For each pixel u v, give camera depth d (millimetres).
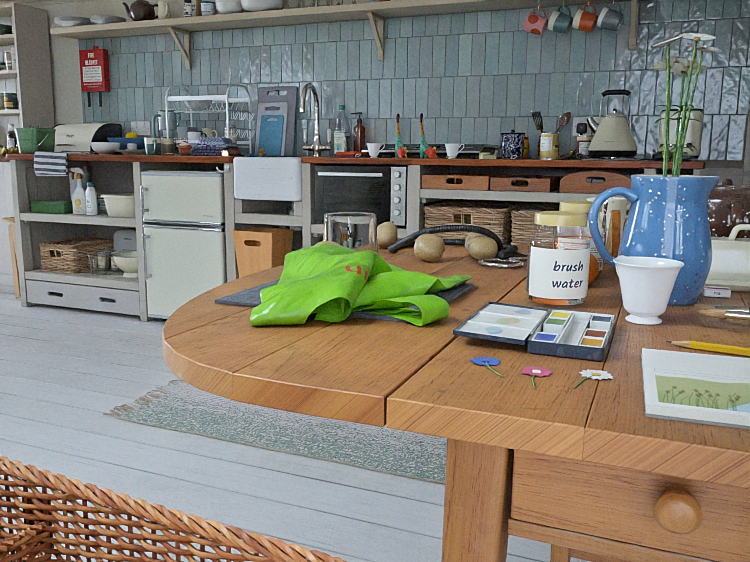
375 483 1968
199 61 4080
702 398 481
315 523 1753
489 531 565
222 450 2177
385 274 797
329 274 756
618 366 583
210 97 3749
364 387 525
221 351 620
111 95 4368
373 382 537
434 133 3603
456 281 860
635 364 589
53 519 576
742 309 715
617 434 444
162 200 3615
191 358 598
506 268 1082
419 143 3643
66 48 4453
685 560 519
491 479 559
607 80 3245
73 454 2139
